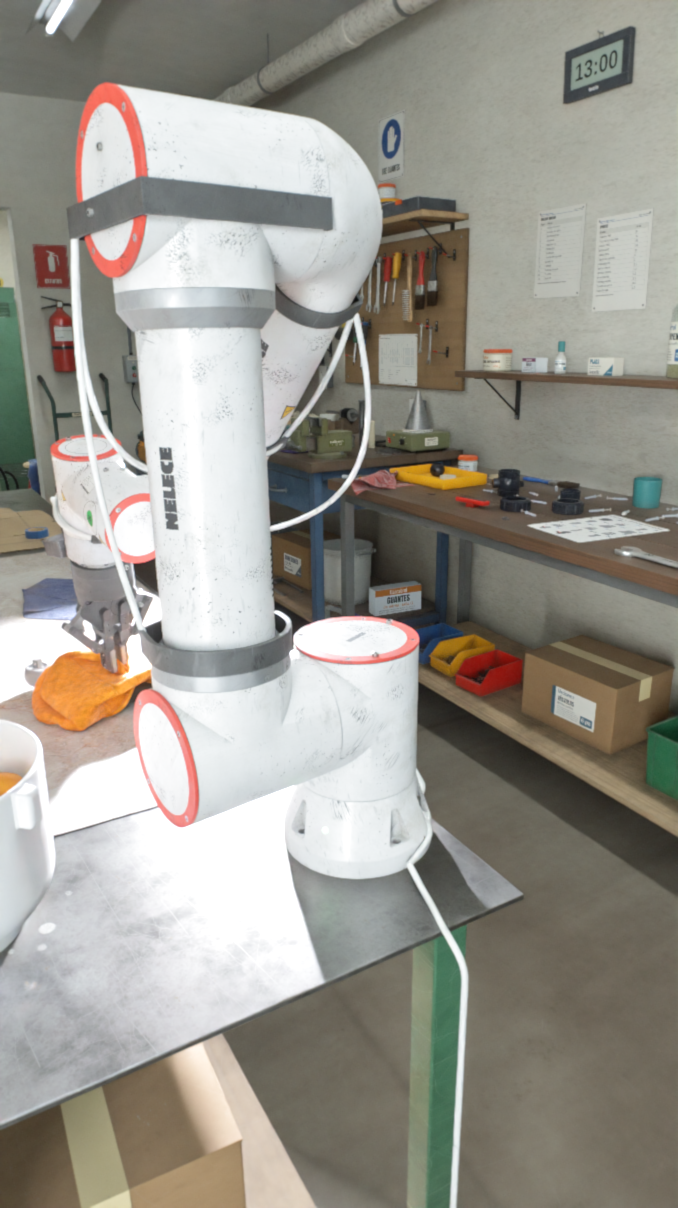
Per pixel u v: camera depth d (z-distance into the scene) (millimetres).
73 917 694
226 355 556
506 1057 1541
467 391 3163
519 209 2758
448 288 3130
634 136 2315
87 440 615
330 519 4326
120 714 1072
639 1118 1412
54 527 2162
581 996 1683
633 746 2277
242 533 596
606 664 2337
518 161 2724
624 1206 1265
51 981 623
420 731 2844
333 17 3481
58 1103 525
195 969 635
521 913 1933
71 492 895
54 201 4720
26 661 1254
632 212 2363
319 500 3013
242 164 519
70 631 998
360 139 3503
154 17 3451
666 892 1998
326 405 4158
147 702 654
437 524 2401
